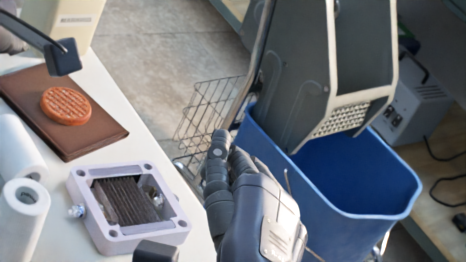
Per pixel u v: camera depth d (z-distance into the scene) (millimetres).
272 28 1632
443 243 1988
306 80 1593
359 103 1704
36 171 801
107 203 841
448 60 2694
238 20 2473
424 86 2200
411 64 2271
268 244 597
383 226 1628
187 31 2668
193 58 2558
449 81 2699
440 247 1991
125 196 857
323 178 1934
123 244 802
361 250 1677
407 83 2170
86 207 815
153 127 2213
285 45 1616
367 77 1751
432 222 2037
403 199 1775
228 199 625
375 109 1749
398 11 2831
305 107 1605
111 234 808
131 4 2656
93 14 997
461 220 2041
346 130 1813
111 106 987
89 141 906
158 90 2352
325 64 1554
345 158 1882
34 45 612
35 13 988
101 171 860
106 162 908
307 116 1605
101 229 797
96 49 2383
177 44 2582
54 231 799
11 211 699
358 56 1758
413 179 1760
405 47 2447
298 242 645
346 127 1743
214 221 617
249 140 1684
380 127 2226
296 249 638
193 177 1801
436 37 2721
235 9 2478
